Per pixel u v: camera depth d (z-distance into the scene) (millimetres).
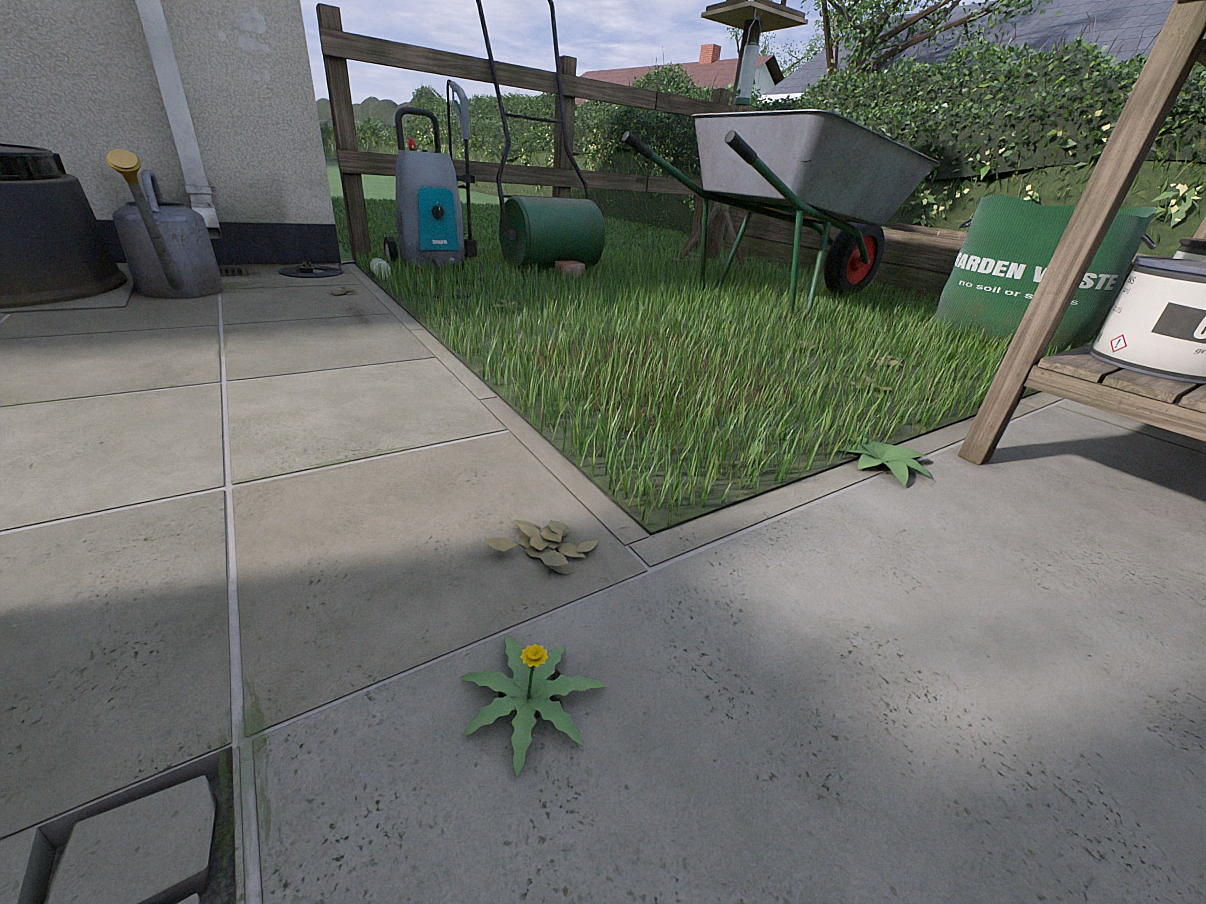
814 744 486
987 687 558
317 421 973
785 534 772
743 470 926
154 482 768
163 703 473
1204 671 602
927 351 1611
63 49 1639
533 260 2327
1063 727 522
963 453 1039
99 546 643
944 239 2380
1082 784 473
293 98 1981
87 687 482
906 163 1841
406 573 641
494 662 537
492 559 676
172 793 411
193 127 1815
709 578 675
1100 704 550
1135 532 851
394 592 612
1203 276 793
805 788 450
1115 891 401
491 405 1095
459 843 394
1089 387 868
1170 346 838
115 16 1666
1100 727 526
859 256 2352
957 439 1123
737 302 2165
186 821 395
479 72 2276
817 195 1739
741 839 411
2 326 1285
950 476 973
